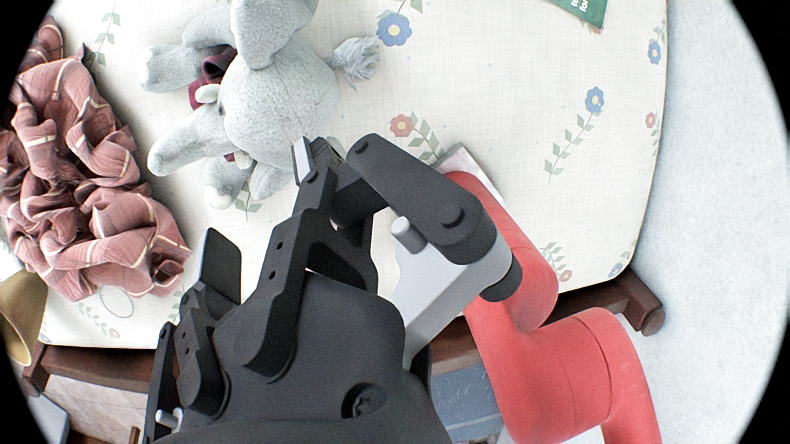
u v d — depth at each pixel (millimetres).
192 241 466
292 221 97
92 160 303
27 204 273
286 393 70
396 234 78
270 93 216
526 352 223
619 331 215
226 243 165
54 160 297
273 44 200
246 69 211
